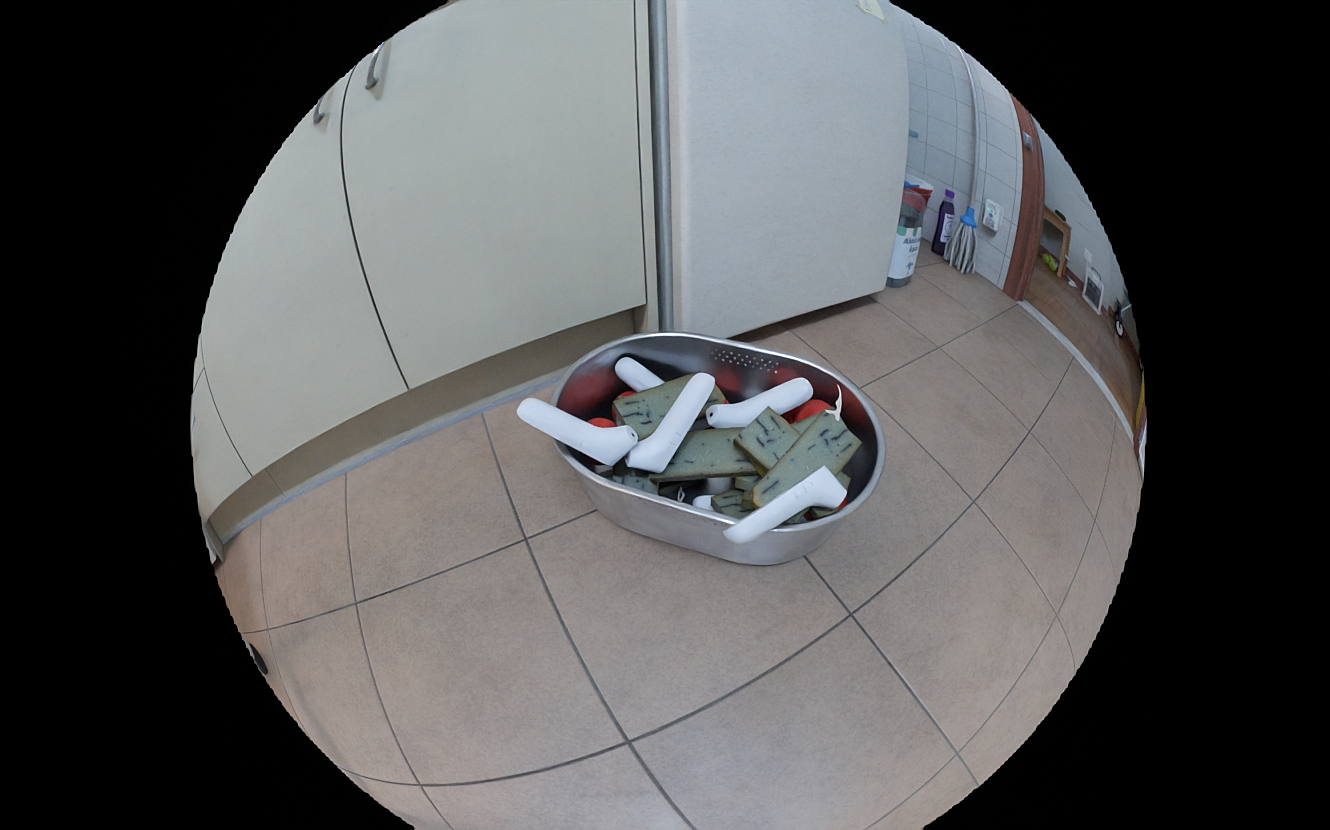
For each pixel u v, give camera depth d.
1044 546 0.532
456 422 0.784
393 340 0.556
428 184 0.440
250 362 0.392
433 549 0.596
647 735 0.422
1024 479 0.645
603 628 0.524
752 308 0.820
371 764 0.298
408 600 0.530
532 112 0.444
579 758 0.395
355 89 0.242
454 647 0.488
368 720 0.367
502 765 0.372
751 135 0.566
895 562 0.568
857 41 0.462
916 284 1.168
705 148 0.554
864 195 0.754
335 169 0.330
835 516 0.459
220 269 0.218
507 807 0.320
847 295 0.936
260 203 0.242
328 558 0.559
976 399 0.806
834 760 0.372
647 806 0.345
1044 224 1.653
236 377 0.377
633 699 0.456
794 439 0.535
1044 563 0.508
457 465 0.713
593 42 0.395
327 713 0.338
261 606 0.436
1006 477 0.654
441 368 0.634
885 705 0.416
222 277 0.241
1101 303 1.272
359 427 0.666
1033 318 1.110
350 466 0.696
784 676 0.469
